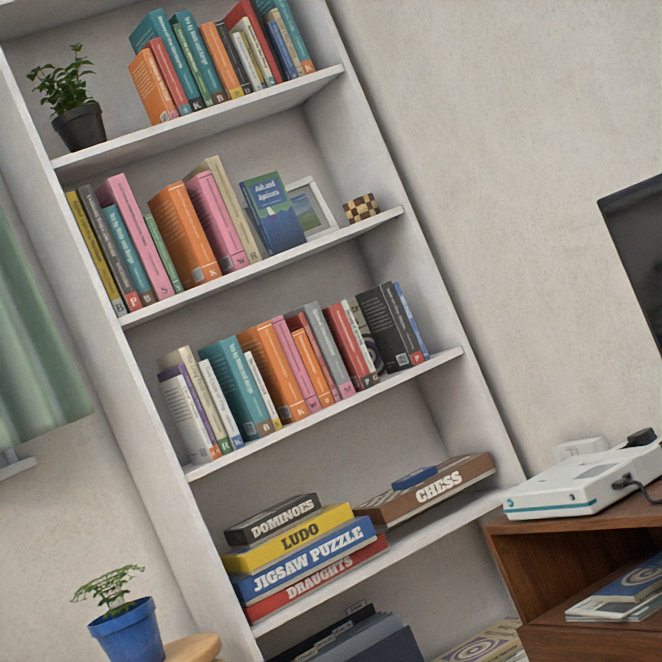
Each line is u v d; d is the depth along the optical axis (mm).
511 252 2905
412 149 3076
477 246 3003
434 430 3347
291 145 3302
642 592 2442
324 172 3328
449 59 2837
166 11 3217
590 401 2865
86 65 3112
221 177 2957
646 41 2349
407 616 3240
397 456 3294
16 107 2760
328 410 2950
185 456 3069
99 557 2988
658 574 2494
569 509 2386
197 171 3009
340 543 2937
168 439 2782
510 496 2536
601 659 2430
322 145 3309
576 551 2719
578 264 2730
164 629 3025
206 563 2817
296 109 3322
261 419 2899
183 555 2926
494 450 3163
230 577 2940
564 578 2697
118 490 3029
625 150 2493
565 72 2552
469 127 2866
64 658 2923
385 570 3234
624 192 2157
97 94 3112
